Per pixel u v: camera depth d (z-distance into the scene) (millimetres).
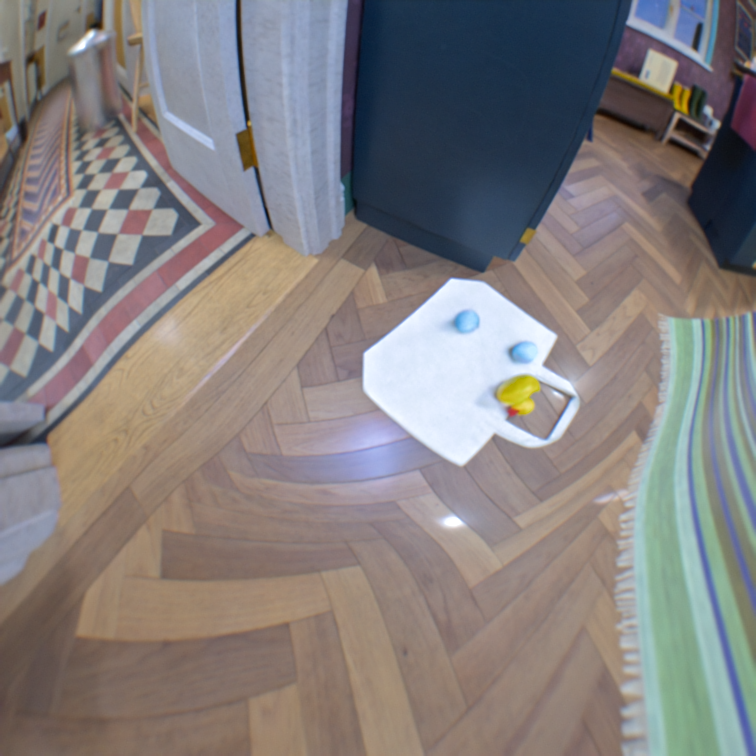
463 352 409
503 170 458
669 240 717
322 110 437
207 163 529
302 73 363
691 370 189
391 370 367
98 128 755
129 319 260
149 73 519
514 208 479
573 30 317
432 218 576
